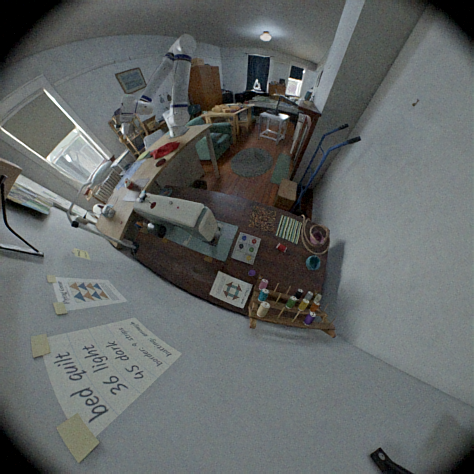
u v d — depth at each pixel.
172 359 0.106
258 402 0.067
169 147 0.629
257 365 0.159
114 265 0.276
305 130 1.032
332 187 0.826
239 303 0.478
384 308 0.190
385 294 0.208
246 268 0.523
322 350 0.231
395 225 0.216
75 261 0.104
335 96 0.246
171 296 0.366
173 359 0.107
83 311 0.054
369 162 0.335
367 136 0.287
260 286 0.449
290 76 1.542
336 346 0.248
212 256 0.535
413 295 0.099
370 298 0.274
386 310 0.178
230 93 2.266
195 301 0.439
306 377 0.120
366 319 0.248
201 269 0.520
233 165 1.664
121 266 0.316
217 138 1.276
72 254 0.105
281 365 0.165
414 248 0.126
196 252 0.539
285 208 1.397
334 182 0.791
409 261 0.140
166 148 0.631
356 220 0.486
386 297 0.199
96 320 0.065
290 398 0.073
